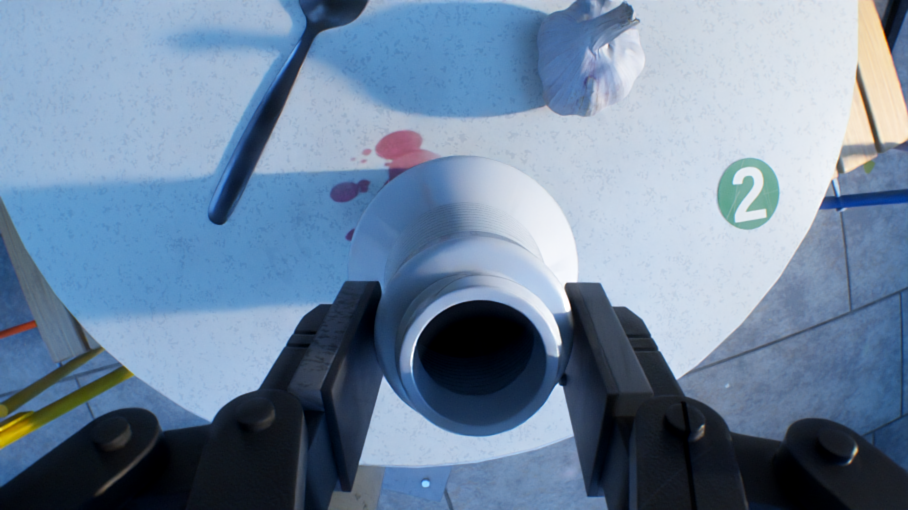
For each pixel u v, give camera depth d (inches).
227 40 9.81
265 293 10.68
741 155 10.45
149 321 10.73
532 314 2.80
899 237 40.93
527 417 2.90
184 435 2.40
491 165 5.40
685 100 10.24
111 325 10.72
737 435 2.34
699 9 9.93
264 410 2.25
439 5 9.83
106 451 2.00
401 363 2.83
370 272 5.29
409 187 5.30
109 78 9.84
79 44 9.68
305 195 10.37
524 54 10.03
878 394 43.52
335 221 10.48
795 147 10.44
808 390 43.07
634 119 10.28
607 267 10.77
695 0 9.89
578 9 8.54
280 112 10.00
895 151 39.60
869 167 39.71
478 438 11.34
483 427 2.91
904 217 40.63
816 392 43.14
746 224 10.68
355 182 10.36
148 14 9.65
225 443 2.11
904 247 41.10
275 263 10.59
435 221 4.37
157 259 10.51
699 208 10.61
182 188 10.28
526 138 10.30
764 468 2.12
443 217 4.47
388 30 9.88
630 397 2.49
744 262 10.83
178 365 10.91
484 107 10.18
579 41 8.27
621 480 2.36
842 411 43.63
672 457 2.01
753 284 10.92
